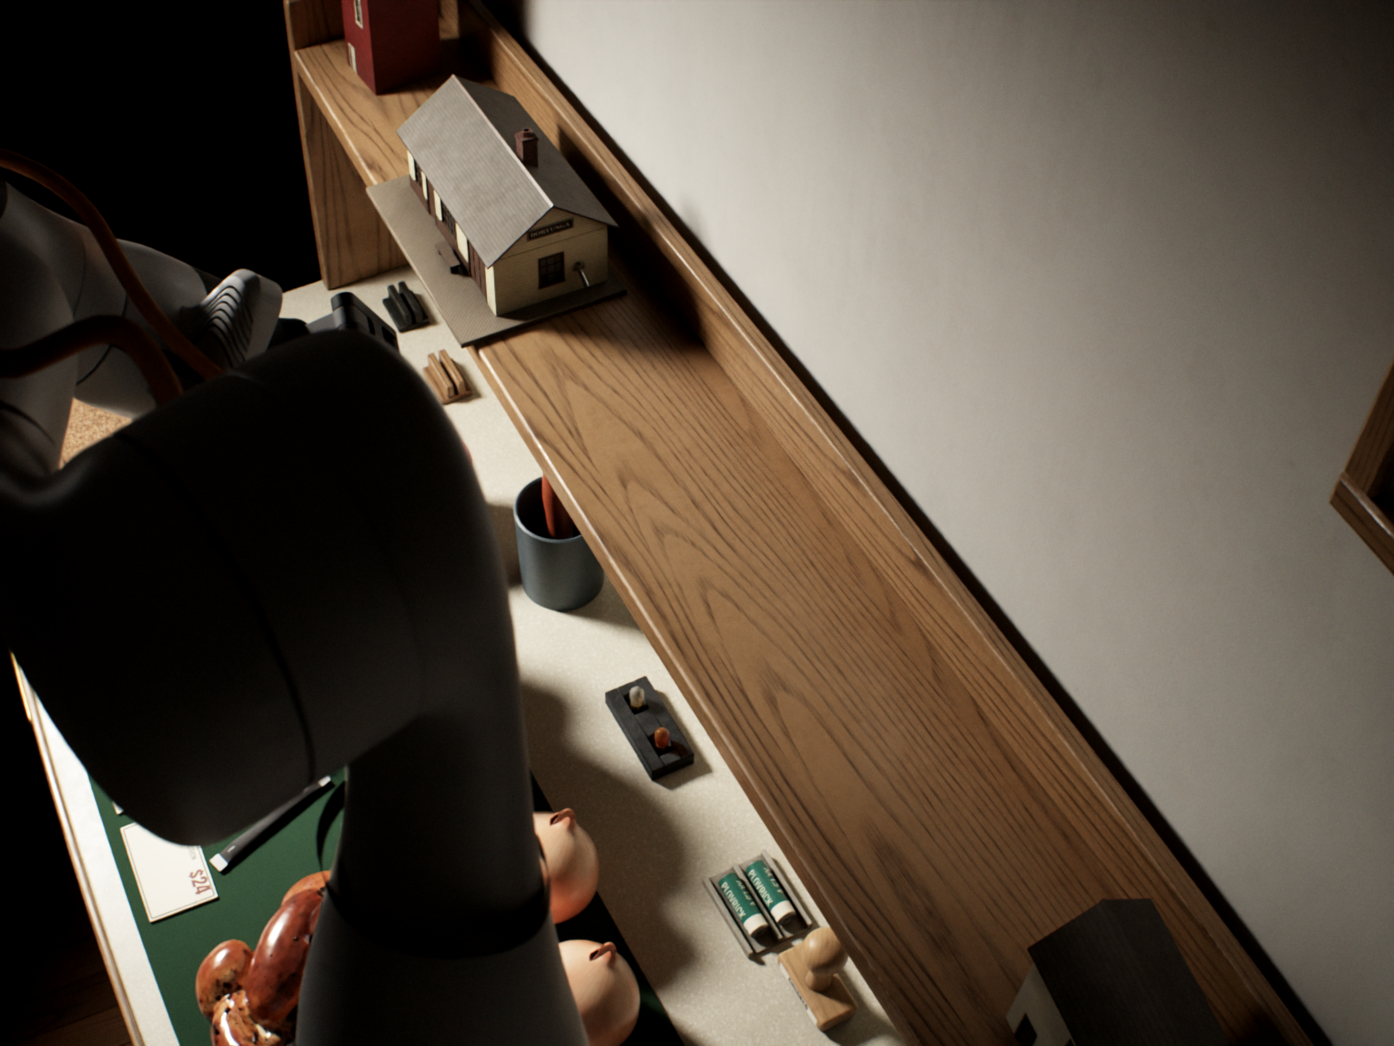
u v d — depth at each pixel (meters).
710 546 0.926
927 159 0.763
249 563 0.301
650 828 1.118
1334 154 0.511
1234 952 0.702
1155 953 0.663
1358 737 0.604
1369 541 0.544
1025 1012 0.707
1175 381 0.646
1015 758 0.834
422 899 0.399
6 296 0.411
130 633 0.288
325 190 1.408
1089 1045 0.643
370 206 1.448
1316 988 0.680
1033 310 0.726
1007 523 0.815
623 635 1.232
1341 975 0.658
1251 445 0.613
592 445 0.977
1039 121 0.667
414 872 0.398
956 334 0.797
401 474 0.322
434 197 1.092
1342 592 0.588
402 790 0.393
